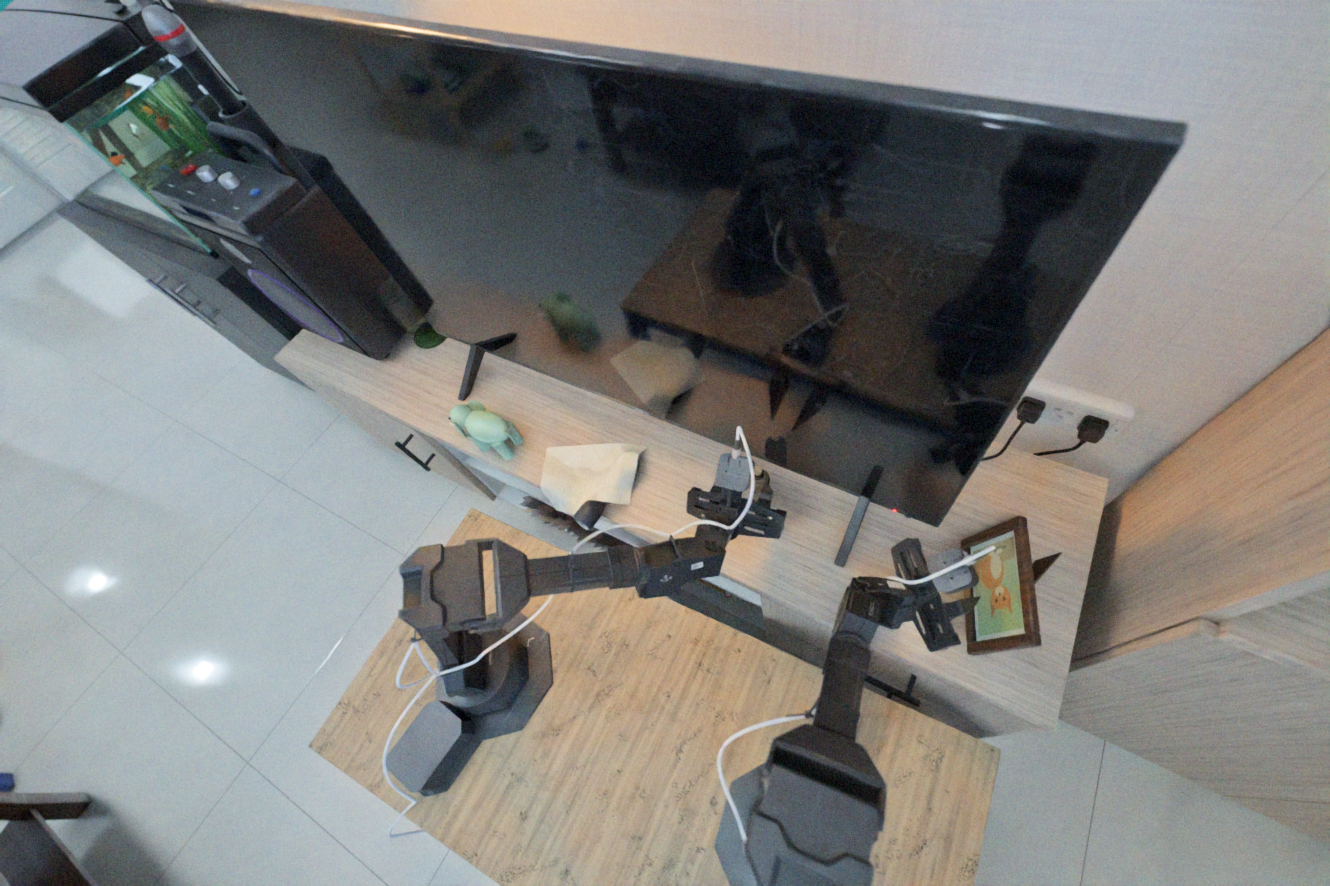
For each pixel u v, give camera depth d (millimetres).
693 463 1084
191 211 1032
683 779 850
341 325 1198
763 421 877
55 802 1344
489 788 878
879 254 511
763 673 910
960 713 996
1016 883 1112
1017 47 556
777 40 658
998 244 448
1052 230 418
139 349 2269
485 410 1215
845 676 584
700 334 760
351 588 1619
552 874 812
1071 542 919
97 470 1972
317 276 1111
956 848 767
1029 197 406
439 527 1681
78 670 1602
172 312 2361
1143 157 353
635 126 522
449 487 1747
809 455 897
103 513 1873
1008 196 413
